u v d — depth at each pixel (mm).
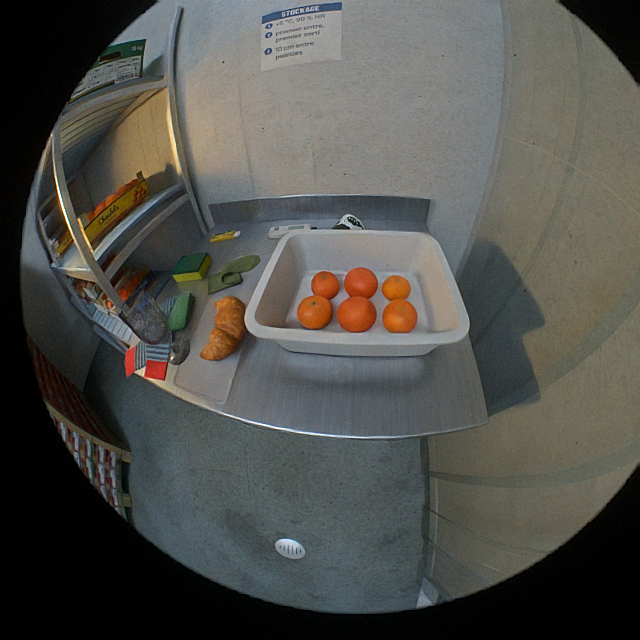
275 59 306
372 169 536
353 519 498
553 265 290
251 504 488
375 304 380
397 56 312
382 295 396
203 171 511
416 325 346
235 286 410
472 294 639
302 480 650
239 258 478
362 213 603
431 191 571
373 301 386
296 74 346
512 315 419
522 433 277
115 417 501
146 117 312
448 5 159
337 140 481
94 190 410
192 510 310
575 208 217
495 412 404
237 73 315
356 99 403
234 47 250
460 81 336
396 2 182
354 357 308
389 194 586
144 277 652
